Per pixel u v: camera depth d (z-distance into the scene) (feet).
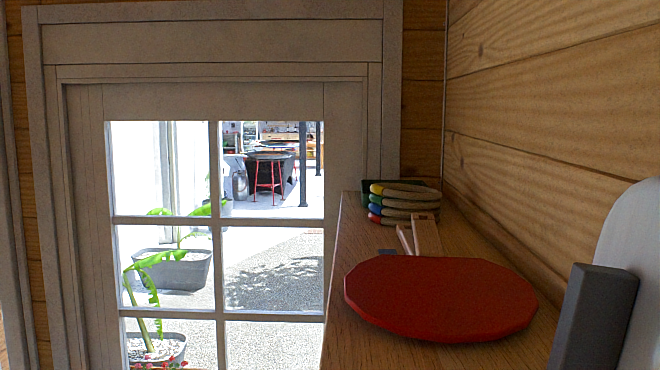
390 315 1.456
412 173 3.955
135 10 3.798
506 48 2.239
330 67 3.831
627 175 1.235
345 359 1.309
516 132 2.097
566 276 1.584
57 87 3.948
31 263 4.226
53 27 3.871
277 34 3.808
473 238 2.520
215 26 3.818
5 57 3.905
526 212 1.968
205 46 3.846
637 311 0.868
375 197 2.799
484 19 2.620
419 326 1.392
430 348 1.368
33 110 3.960
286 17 3.759
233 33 3.821
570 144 1.565
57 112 3.981
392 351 1.352
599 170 1.410
